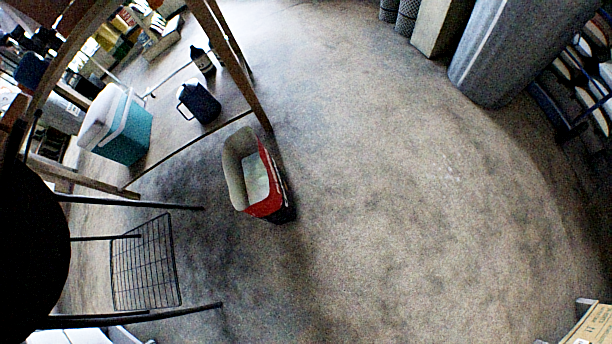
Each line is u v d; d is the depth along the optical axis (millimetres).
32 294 150
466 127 597
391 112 724
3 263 117
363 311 558
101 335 596
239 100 763
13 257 138
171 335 736
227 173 467
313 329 587
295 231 711
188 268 808
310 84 899
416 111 689
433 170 609
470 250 490
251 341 633
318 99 855
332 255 646
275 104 925
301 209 729
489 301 410
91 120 595
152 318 405
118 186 908
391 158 674
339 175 720
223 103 791
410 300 519
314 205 718
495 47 350
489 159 534
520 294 361
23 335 105
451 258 509
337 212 684
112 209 1164
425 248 551
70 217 1506
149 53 1796
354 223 654
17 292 126
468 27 424
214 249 794
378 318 535
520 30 224
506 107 538
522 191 449
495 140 537
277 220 626
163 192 1001
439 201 574
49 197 234
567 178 344
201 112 714
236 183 499
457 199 551
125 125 747
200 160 972
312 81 902
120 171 945
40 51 317
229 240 784
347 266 619
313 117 833
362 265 605
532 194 426
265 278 693
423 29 648
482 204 510
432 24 577
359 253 620
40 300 160
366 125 743
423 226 573
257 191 537
